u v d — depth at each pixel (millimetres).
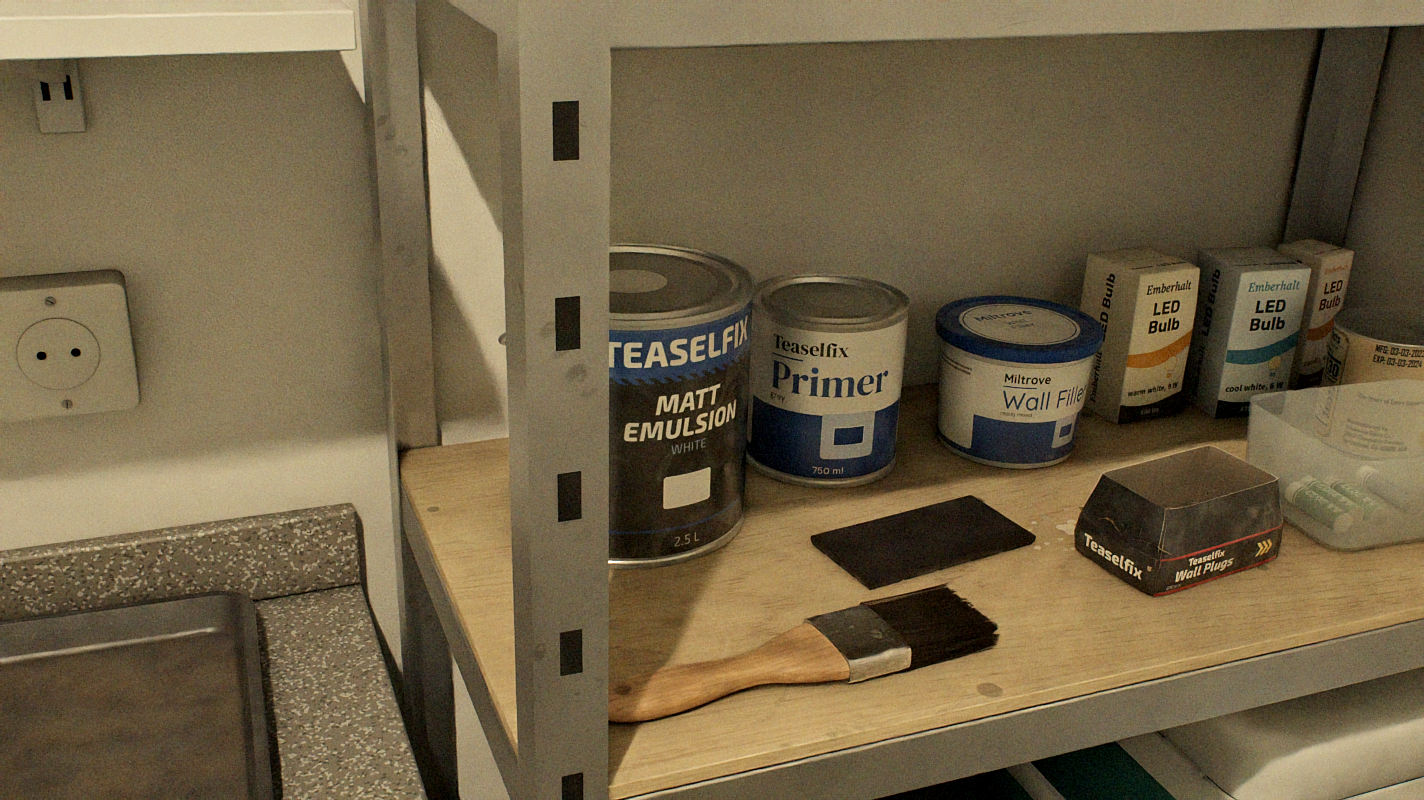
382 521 1010
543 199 529
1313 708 935
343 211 916
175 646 921
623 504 820
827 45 997
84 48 598
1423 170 1118
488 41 909
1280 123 1175
